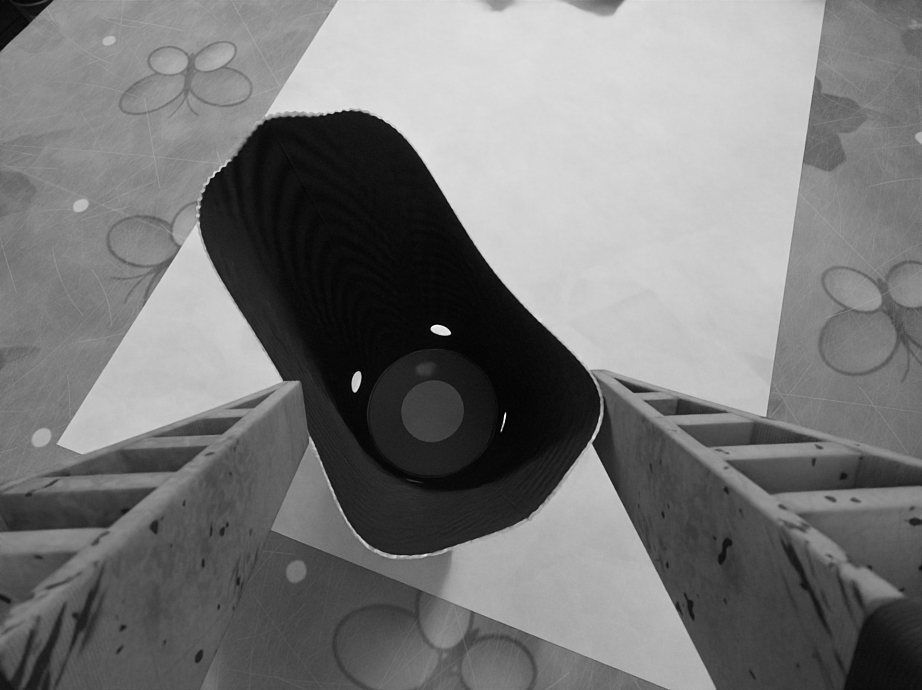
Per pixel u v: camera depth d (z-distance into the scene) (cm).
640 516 8.1
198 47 30.4
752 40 29.1
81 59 30.3
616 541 19.6
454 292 17.7
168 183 26.7
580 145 26.7
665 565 7.2
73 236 25.7
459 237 13.9
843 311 22.9
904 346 22.2
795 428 7.1
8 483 6.0
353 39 30.2
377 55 29.6
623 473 8.9
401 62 29.3
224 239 12.5
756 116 27.1
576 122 27.3
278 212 13.5
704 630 6.1
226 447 7.0
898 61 28.2
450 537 9.3
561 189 25.7
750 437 7.6
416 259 17.0
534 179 26.0
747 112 27.2
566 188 25.8
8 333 23.8
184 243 25.3
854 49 28.6
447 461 20.3
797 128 26.7
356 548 19.8
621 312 23.2
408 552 8.9
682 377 21.9
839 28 29.3
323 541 20.0
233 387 22.4
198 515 6.1
